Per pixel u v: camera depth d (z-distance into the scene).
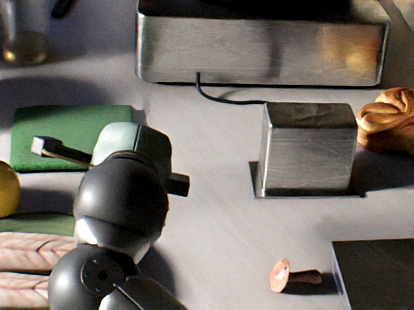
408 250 0.853
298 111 0.956
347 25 1.183
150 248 0.838
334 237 0.902
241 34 1.156
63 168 0.938
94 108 1.071
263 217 0.920
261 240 0.880
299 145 0.940
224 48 1.161
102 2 1.448
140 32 1.128
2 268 0.740
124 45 1.293
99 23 1.360
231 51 1.166
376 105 1.118
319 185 0.973
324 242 0.891
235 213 0.920
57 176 0.933
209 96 1.154
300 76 1.207
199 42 1.149
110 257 0.517
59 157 0.661
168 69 1.159
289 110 0.956
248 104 1.166
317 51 1.193
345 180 0.977
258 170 1.003
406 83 1.294
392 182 1.022
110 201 0.546
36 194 0.892
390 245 0.858
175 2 1.171
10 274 0.735
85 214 0.550
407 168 1.058
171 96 1.157
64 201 0.890
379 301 0.770
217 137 1.070
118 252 0.526
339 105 0.983
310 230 0.908
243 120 1.121
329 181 0.973
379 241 0.862
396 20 1.542
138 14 1.121
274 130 0.923
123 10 1.425
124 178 0.558
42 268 0.750
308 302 0.794
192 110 1.128
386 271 0.815
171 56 1.151
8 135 0.997
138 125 0.701
